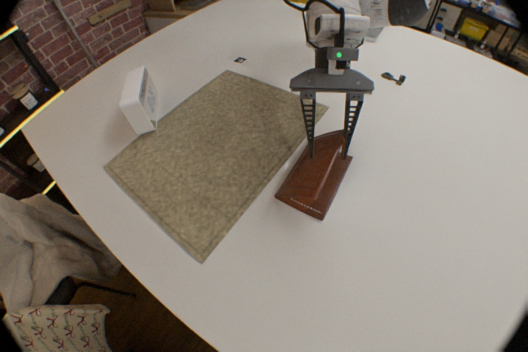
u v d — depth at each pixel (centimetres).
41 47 85.0
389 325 26.9
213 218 37.8
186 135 49.5
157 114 55.4
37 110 80.1
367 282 30.7
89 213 39.8
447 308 26.9
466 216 34.8
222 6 105.1
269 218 37.7
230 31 83.1
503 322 23.9
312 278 31.7
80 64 107.4
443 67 63.7
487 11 114.1
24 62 80.9
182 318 29.3
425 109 51.4
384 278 30.7
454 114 50.2
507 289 26.5
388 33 78.5
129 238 36.7
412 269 30.9
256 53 70.3
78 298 105.1
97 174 45.4
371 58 66.3
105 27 109.5
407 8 26.8
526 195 35.5
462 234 33.0
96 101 62.4
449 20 233.0
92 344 57.1
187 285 32.0
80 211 40.2
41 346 39.4
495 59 137.7
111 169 45.4
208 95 57.6
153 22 126.4
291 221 37.1
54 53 92.1
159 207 39.5
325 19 24.1
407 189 39.0
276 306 29.8
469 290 27.7
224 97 56.6
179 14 110.7
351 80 32.2
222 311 29.7
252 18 90.6
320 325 27.9
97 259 104.0
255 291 31.2
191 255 34.7
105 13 104.0
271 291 31.1
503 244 30.8
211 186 41.5
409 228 34.8
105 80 69.7
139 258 34.6
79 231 94.7
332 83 32.7
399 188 39.2
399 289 29.5
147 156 46.8
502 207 34.8
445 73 61.5
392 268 31.4
